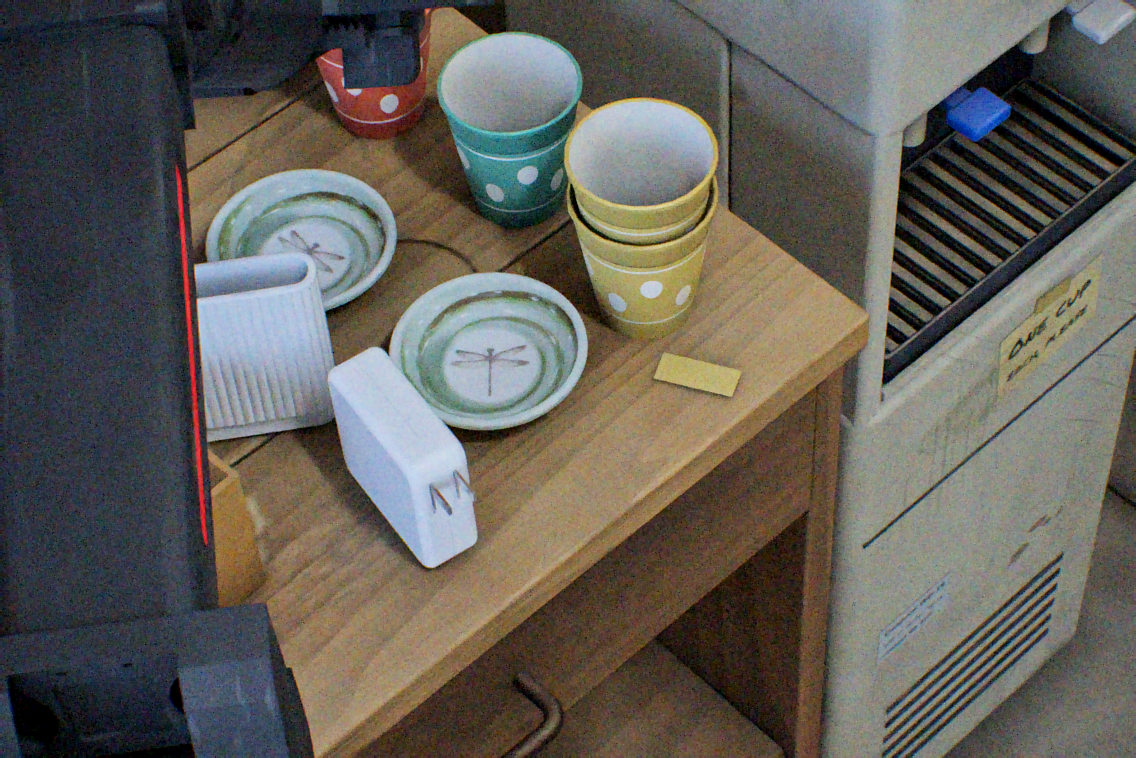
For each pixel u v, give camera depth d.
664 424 1.226
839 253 1.450
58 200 0.673
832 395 1.324
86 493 0.629
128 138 0.683
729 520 1.314
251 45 0.847
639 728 1.628
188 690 0.602
